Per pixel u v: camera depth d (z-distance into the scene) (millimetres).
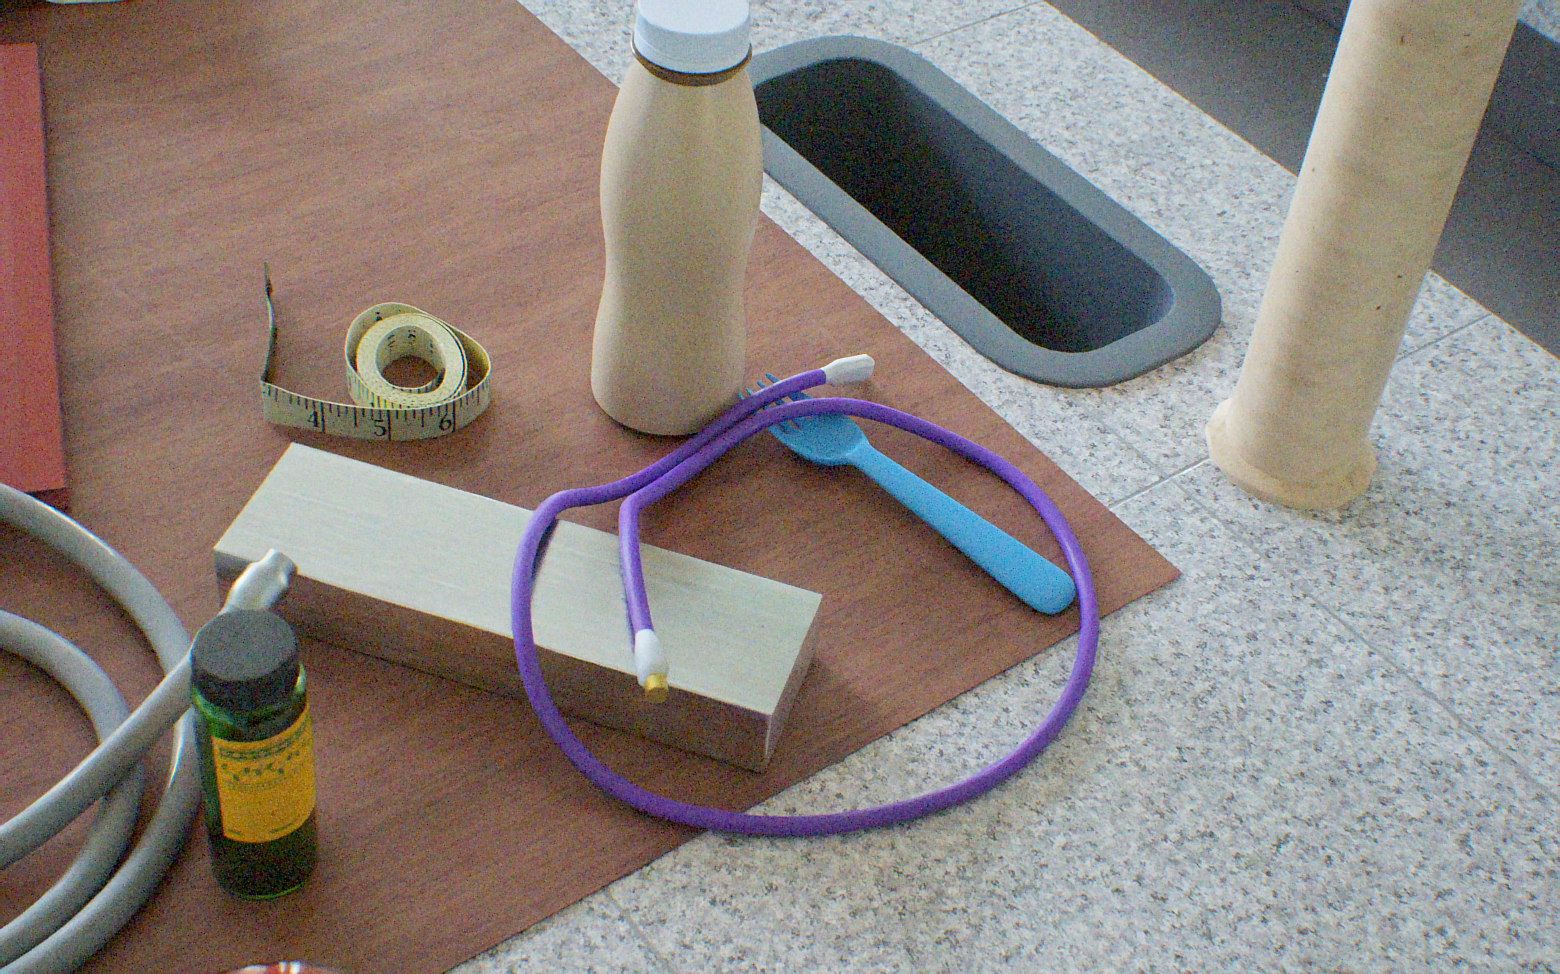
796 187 1008
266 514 781
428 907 704
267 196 966
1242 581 853
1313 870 753
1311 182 814
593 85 1055
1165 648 823
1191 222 1025
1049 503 862
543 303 932
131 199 955
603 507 845
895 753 772
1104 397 926
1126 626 829
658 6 776
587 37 1088
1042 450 897
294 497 788
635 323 844
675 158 790
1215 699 806
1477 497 903
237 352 889
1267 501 888
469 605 759
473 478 850
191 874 704
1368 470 901
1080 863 745
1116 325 1023
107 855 693
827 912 720
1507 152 1283
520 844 726
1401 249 811
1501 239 1218
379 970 685
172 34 1051
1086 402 922
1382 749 797
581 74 1061
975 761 773
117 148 981
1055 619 826
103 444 843
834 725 777
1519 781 792
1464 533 886
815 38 1103
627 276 833
